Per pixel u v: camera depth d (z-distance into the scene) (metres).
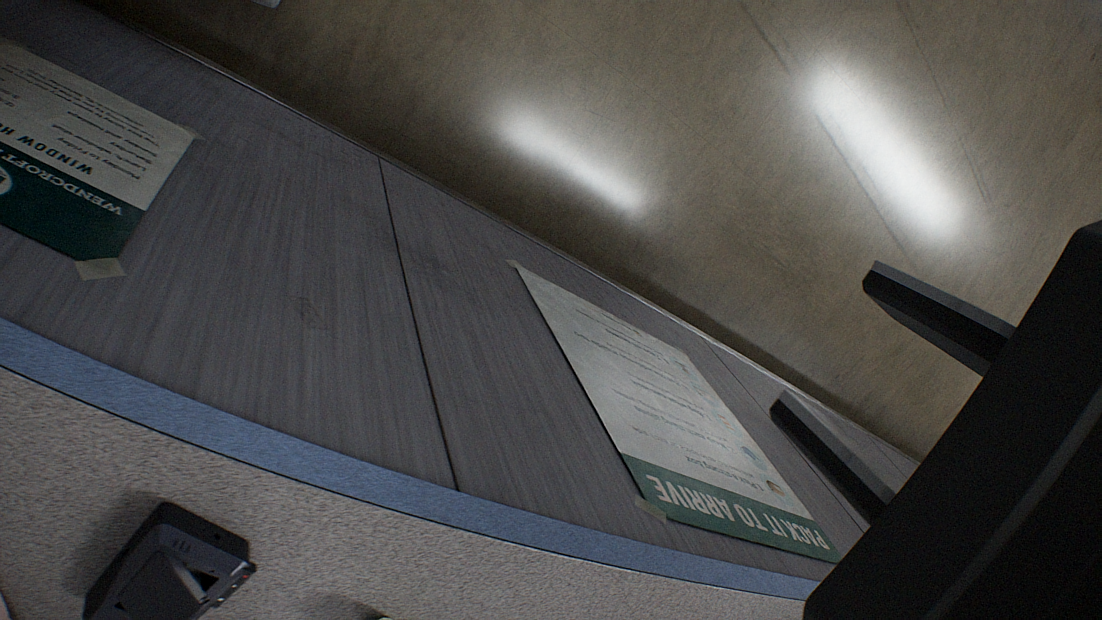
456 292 0.719
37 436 0.253
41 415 0.248
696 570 0.479
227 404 0.347
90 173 0.430
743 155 1.339
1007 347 0.106
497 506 0.400
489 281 0.821
